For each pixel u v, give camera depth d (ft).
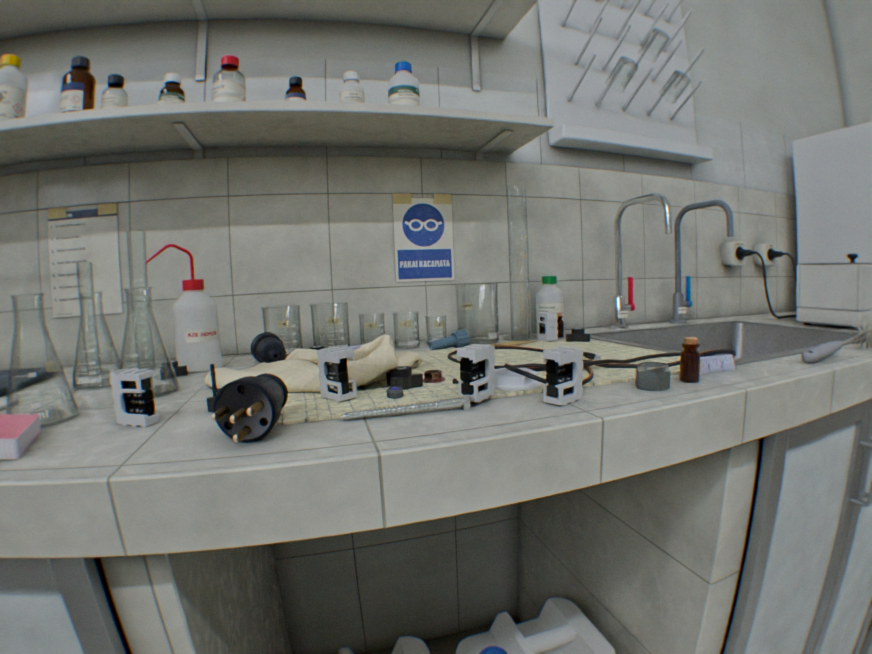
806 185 3.956
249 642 1.752
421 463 1.111
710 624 1.694
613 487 2.343
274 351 2.221
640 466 1.324
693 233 3.844
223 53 2.635
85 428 1.256
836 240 3.711
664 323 3.666
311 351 2.035
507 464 1.182
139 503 0.917
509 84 3.239
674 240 3.587
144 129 2.184
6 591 0.857
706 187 3.857
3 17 1.915
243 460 1.039
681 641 1.791
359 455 1.068
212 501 0.968
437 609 3.457
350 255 2.986
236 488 0.983
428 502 1.126
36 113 2.298
